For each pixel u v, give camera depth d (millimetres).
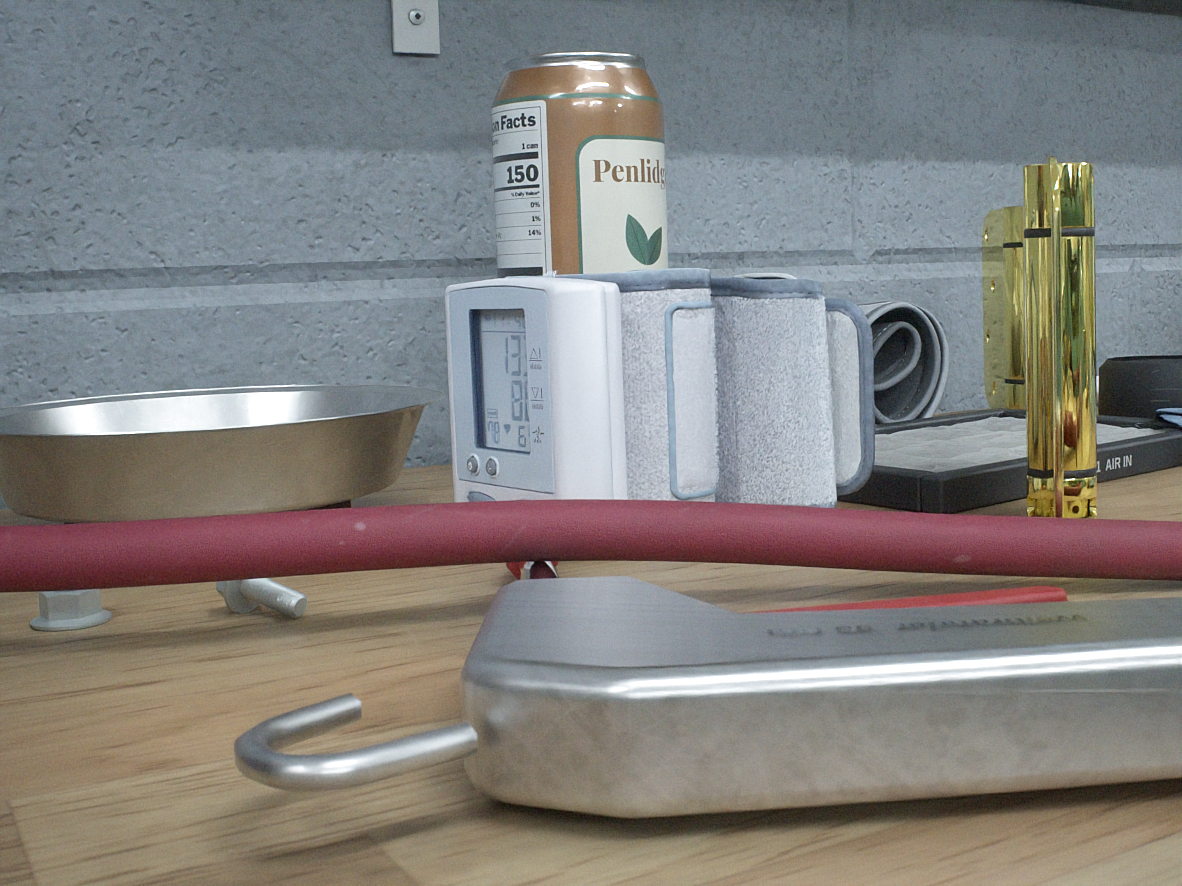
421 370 600
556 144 513
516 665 195
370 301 586
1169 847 181
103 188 527
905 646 197
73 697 261
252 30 553
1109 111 814
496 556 309
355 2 574
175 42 537
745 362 410
